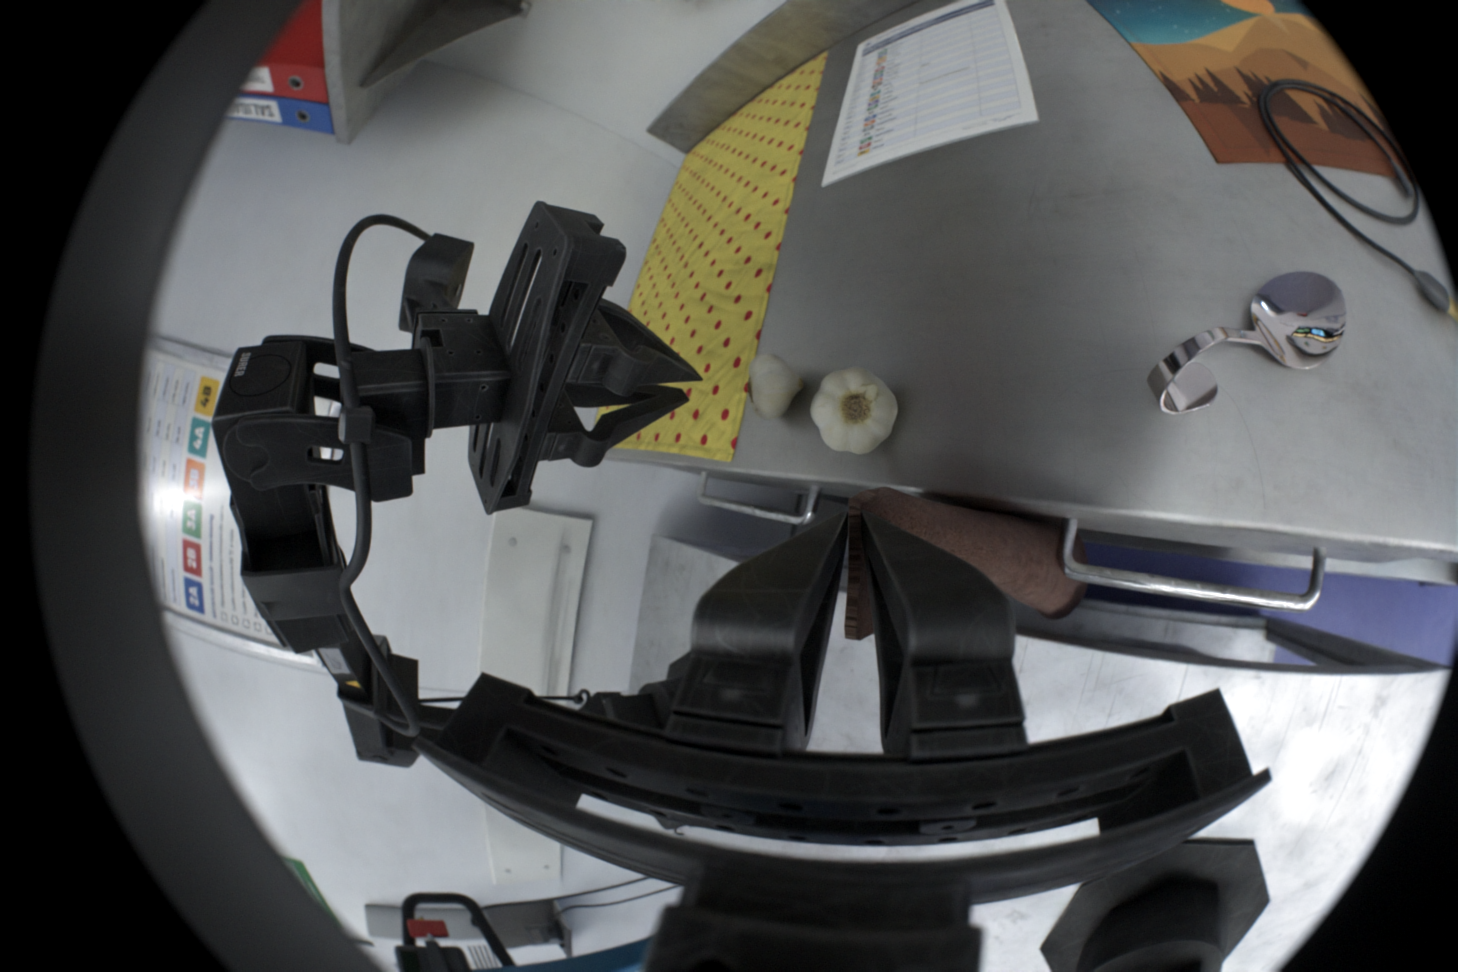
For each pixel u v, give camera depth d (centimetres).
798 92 42.0
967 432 20.2
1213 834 8.6
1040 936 14.3
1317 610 26.0
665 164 75.4
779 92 46.2
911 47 27.0
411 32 22.0
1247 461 9.0
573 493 71.5
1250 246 7.9
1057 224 17.0
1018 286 18.8
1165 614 51.3
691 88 51.6
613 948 36.6
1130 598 66.3
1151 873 10.7
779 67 45.1
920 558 8.9
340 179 35.0
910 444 22.8
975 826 5.3
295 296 35.2
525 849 60.4
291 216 30.5
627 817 79.9
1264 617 34.2
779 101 45.3
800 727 8.1
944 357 22.0
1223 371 10.1
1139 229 13.1
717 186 51.6
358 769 41.4
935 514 17.0
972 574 7.6
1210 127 7.6
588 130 63.1
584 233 11.9
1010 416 18.5
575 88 53.2
